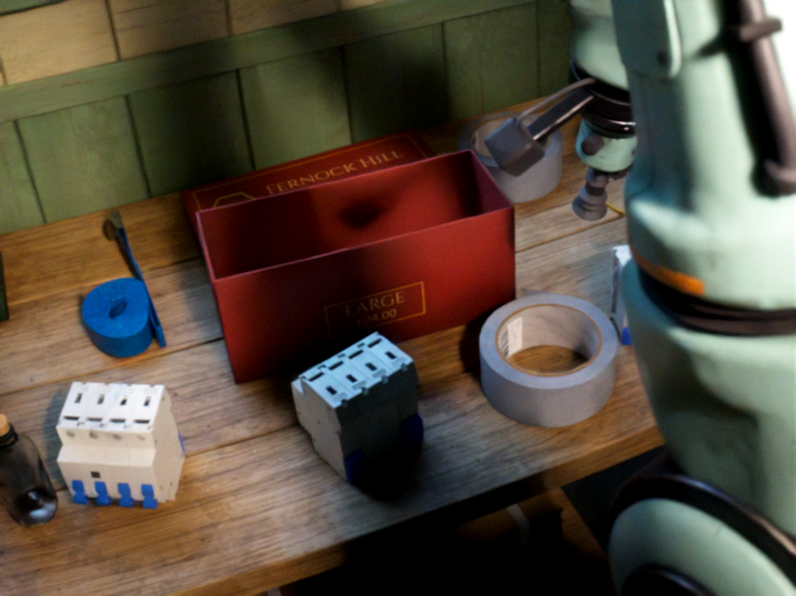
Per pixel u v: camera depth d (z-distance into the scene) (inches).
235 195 40.19
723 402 10.53
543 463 28.52
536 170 40.16
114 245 39.56
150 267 38.20
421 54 45.01
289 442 29.91
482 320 34.51
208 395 31.89
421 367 32.62
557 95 23.06
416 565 36.73
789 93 9.69
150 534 26.77
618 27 11.83
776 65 9.42
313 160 42.20
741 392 10.21
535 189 40.53
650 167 11.56
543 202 40.55
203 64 41.05
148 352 33.85
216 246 34.50
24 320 35.51
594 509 41.55
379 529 26.77
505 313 32.26
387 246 31.95
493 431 29.84
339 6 42.71
